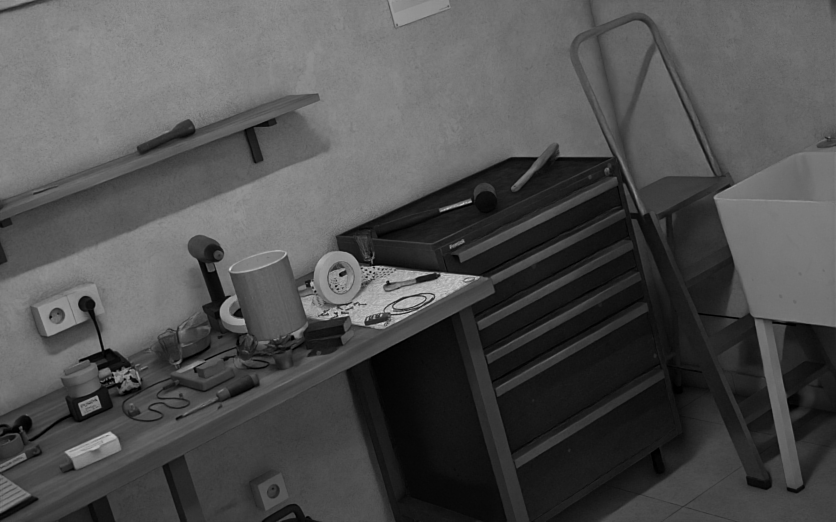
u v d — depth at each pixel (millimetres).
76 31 3495
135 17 3584
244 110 3779
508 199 3848
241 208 3788
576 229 3851
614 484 4229
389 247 3739
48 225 3476
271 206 3842
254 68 3791
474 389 3503
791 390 4076
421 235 3731
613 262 3951
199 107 3700
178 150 3495
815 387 4325
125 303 3605
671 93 4358
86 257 3538
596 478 3952
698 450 4296
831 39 3828
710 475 4123
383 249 3766
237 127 3589
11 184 3418
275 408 3881
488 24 4257
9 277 3426
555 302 3830
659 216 3992
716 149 4296
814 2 3828
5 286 3422
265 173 3826
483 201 3760
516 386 3762
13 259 3430
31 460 3052
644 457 4348
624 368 3996
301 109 3883
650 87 4419
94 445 2940
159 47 3626
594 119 4532
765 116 4101
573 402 3887
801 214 3474
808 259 3519
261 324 3246
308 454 3952
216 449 3780
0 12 3384
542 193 3784
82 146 3517
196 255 3539
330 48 3929
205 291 3736
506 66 4306
